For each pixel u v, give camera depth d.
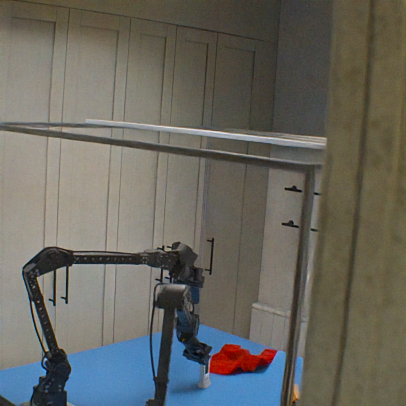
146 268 3.503
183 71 3.495
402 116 0.593
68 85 2.964
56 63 2.897
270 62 4.013
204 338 3.334
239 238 4.040
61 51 2.906
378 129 0.598
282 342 4.038
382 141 0.596
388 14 0.582
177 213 3.616
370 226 0.609
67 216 3.068
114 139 1.951
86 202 3.150
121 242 3.338
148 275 3.521
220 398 2.643
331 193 0.647
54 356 2.378
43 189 2.958
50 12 2.829
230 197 3.923
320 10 3.847
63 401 2.398
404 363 0.606
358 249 0.618
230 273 4.024
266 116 4.057
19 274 2.922
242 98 3.876
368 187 0.608
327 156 0.654
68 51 2.934
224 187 3.870
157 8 3.287
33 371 2.747
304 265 1.568
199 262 3.510
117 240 3.318
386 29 0.585
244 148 3.954
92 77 3.067
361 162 0.624
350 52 0.623
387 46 0.585
